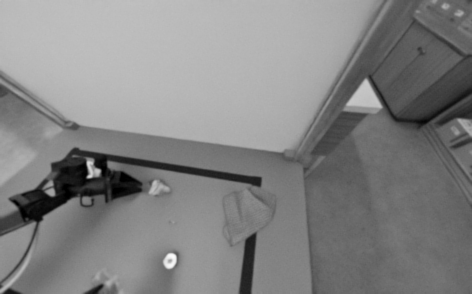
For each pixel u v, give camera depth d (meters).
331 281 1.005
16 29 0.421
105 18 0.350
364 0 0.247
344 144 1.602
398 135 1.623
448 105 1.455
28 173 0.675
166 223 0.522
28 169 0.688
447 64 1.248
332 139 0.890
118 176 0.526
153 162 0.666
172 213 0.539
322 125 0.443
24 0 0.354
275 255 0.452
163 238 0.496
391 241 1.106
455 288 0.950
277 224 0.499
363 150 1.547
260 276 0.427
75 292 0.433
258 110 0.485
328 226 1.185
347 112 0.720
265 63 0.361
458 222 1.146
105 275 0.321
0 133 2.041
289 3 0.267
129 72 0.465
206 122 0.589
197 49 0.366
